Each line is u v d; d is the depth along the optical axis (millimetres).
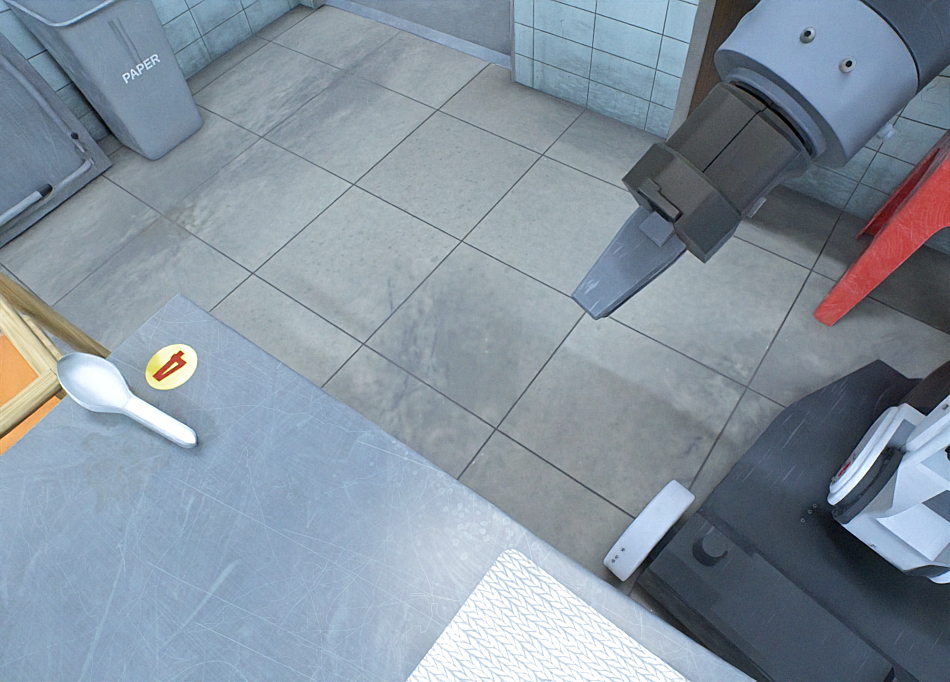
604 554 1134
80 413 540
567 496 1198
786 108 270
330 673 414
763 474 1023
